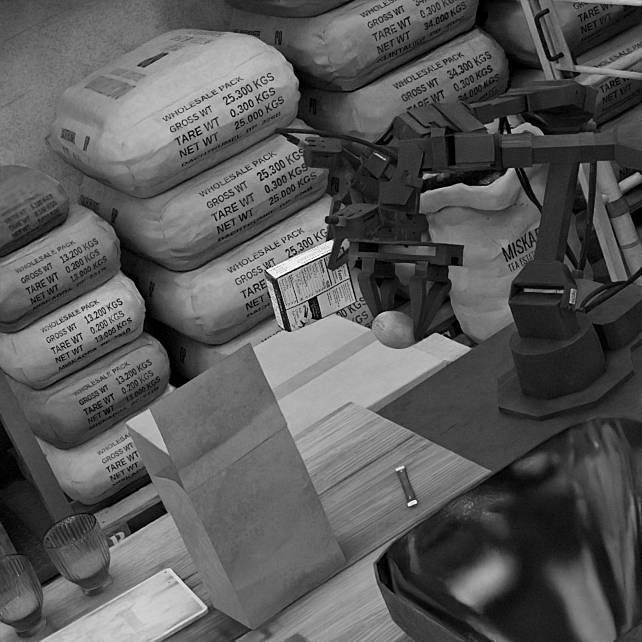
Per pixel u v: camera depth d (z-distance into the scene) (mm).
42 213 3783
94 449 3967
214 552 1923
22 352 3818
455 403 2403
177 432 1861
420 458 2199
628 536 1664
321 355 3298
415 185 1840
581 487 1687
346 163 2088
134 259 4272
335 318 3439
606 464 1690
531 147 1835
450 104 2133
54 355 3834
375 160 2081
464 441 2292
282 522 1965
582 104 2271
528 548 1657
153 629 2038
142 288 4176
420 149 1853
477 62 4171
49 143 4444
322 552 2007
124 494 4063
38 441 4134
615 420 1660
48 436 3915
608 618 1650
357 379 3140
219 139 3867
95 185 4234
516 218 3949
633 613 1648
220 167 3954
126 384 3918
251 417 1916
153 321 4422
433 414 2397
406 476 2158
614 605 1655
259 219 3989
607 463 1690
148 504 3955
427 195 3900
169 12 4532
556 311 2255
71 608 2170
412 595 1609
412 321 1872
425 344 4152
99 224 3864
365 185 2105
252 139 3965
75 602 2181
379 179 2103
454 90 4146
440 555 1634
